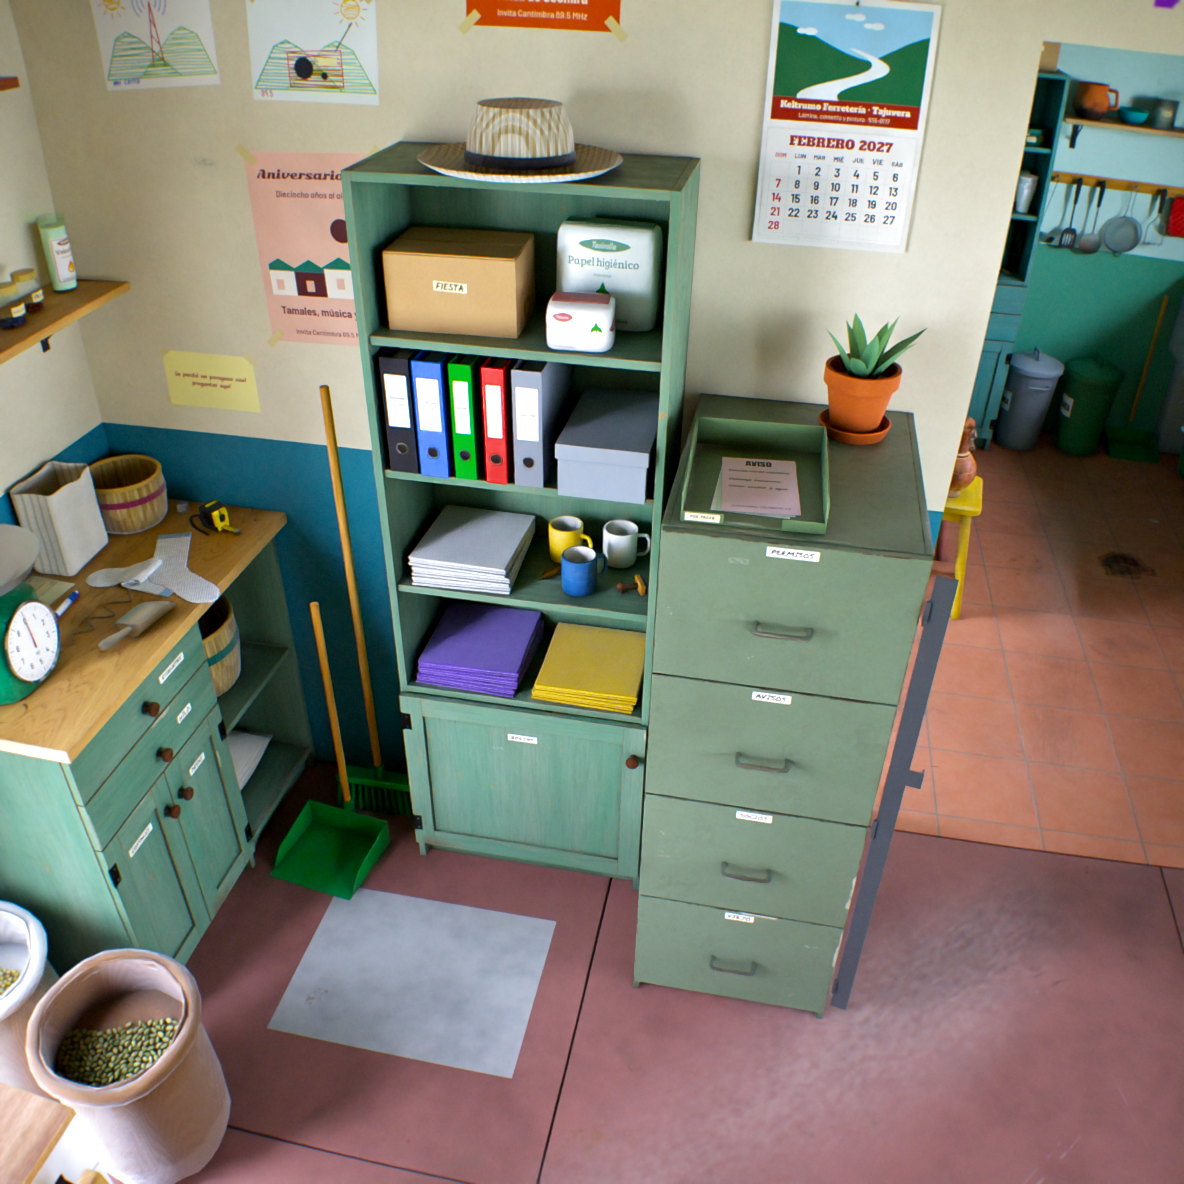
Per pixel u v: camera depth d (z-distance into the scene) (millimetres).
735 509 1804
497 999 2471
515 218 2111
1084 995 2502
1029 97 1815
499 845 2732
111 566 2405
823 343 2146
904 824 2984
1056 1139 2183
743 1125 2221
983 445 5124
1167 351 4985
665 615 1848
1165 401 5082
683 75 1911
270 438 2533
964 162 1902
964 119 1860
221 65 2046
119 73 2087
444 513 2481
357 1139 2168
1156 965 2574
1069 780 3151
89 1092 1785
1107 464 5021
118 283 2305
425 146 2026
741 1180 2116
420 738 2563
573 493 2090
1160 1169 2114
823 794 2017
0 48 2036
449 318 2008
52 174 2243
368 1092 2262
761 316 2139
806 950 2285
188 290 2349
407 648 2464
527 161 1775
